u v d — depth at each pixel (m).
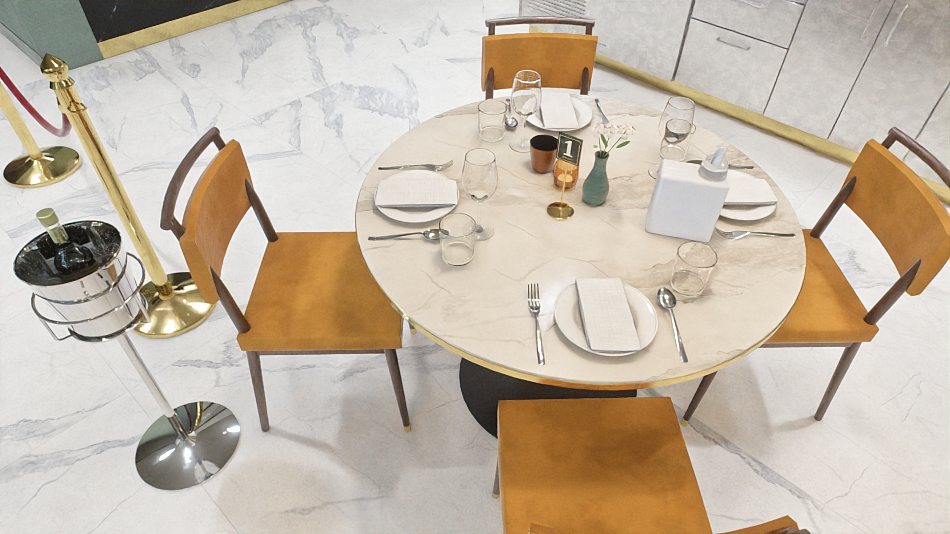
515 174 1.608
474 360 1.191
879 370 2.102
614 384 1.145
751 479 1.804
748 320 1.258
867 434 1.921
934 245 1.440
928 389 2.049
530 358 1.176
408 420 1.859
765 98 3.065
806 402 2.002
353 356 2.096
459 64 3.680
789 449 1.878
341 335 1.559
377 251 1.383
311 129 3.125
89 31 3.499
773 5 2.820
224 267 2.393
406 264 1.355
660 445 1.355
